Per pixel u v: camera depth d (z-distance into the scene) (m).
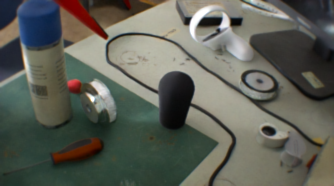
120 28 0.731
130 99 0.540
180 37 0.720
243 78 0.575
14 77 0.563
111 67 0.611
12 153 0.425
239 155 0.467
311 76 0.624
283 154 0.470
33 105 0.461
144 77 0.595
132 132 0.483
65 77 0.442
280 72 0.641
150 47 0.677
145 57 0.646
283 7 0.652
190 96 0.458
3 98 0.512
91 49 0.654
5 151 0.426
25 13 0.358
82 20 0.259
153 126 0.496
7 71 1.105
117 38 0.695
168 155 0.454
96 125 0.487
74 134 0.468
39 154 0.431
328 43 0.559
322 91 0.588
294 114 0.548
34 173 0.404
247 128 0.512
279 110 0.553
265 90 0.553
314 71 0.641
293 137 0.467
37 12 0.359
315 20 0.578
